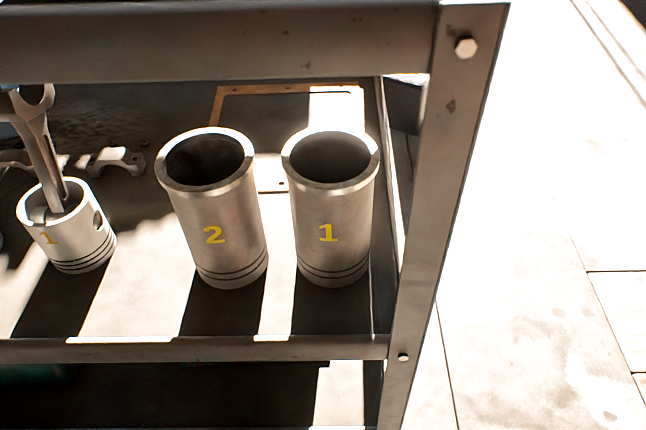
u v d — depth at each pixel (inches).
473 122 11.19
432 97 10.69
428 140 11.59
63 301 22.14
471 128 11.31
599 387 37.25
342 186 17.30
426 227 13.97
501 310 42.10
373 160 18.20
